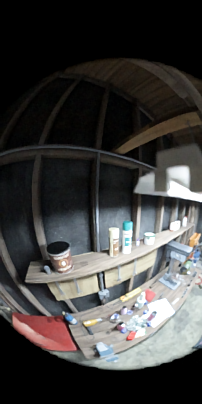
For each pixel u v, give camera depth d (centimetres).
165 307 69.5
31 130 29.8
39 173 41.3
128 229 60.2
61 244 43.1
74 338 25.7
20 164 34.5
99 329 44.4
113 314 66.8
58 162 51.0
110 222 81.9
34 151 33.6
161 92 39.7
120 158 67.0
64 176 55.7
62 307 61.9
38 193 43.4
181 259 94.8
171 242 114.1
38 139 36.8
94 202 62.4
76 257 54.3
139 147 75.1
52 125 37.6
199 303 95.5
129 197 88.8
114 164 72.4
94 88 38.0
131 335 34.9
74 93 31.9
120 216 86.7
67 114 41.2
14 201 37.1
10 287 26.9
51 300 55.1
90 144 60.0
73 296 59.3
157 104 63.2
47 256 48.5
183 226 126.5
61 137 46.5
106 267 48.3
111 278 79.7
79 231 68.0
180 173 16.2
